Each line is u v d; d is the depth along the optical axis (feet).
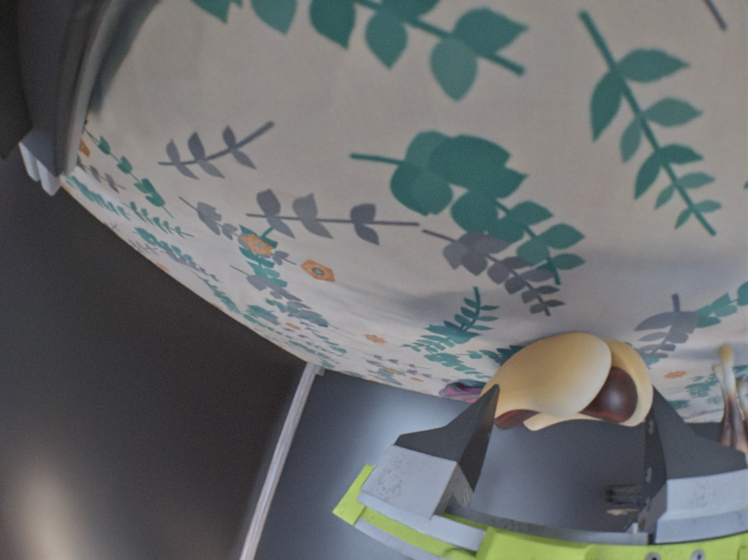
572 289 0.288
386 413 1.519
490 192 0.218
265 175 0.287
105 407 0.672
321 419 1.648
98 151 0.294
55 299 0.511
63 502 0.392
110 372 0.708
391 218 0.296
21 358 0.379
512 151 0.174
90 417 0.606
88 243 0.613
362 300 0.536
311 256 0.436
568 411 0.251
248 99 0.193
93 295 0.649
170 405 0.949
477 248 0.293
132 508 0.674
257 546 1.271
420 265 0.363
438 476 0.304
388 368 1.109
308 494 1.398
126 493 0.671
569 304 0.317
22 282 0.390
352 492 0.365
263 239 0.432
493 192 0.217
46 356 0.472
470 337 0.535
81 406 0.579
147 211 0.466
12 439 0.281
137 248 0.775
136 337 0.818
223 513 1.143
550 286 0.301
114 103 0.197
